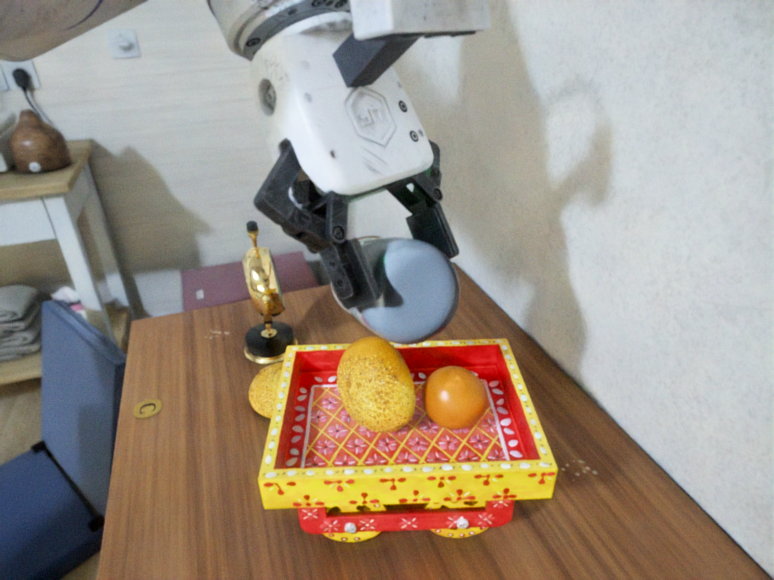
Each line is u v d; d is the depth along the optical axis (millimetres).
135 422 559
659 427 493
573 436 530
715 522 450
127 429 551
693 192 412
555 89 548
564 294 598
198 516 459
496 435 418
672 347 461
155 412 570
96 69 1620
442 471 357
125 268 1937
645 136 447
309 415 441
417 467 361
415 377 481
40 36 347
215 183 1897
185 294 1710
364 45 297
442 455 401
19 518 1320
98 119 1684
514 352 650
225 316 734
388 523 414
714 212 398
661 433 492
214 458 515
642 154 454
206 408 576
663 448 493
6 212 1337
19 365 1650
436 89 821
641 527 441
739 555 418
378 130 330
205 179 1879
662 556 419
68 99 1633
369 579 408
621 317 515
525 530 441
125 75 1652
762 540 409
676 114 414
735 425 414
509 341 670
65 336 1335
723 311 406
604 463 500
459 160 789
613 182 493
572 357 605
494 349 482
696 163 405
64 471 1514
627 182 476
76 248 1432
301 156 306
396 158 334
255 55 323
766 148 352
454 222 846
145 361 650
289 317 729
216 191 1912
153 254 1946
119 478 496
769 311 371
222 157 1863
